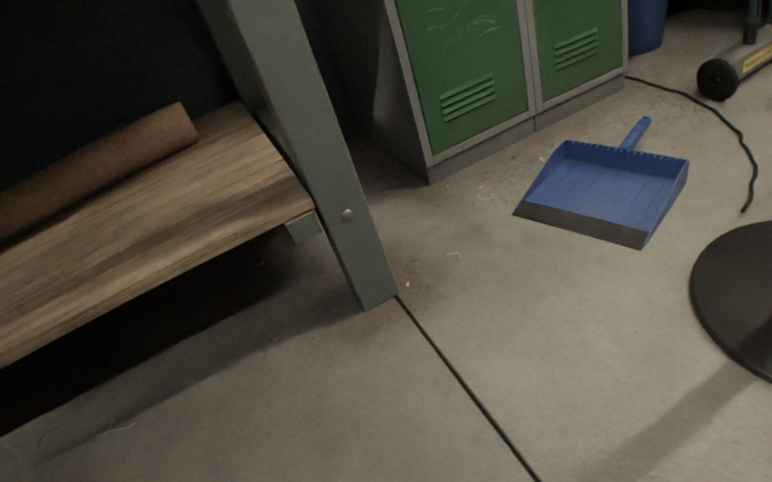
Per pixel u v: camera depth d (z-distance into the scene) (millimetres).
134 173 939
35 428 772
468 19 856
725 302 559
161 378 785
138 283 586
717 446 451
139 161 912
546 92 1017
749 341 510
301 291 862
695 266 625
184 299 954
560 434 519
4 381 913
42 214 867
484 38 889
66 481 659
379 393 636
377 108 1096
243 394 705
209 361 784
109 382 815
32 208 847
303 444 607
